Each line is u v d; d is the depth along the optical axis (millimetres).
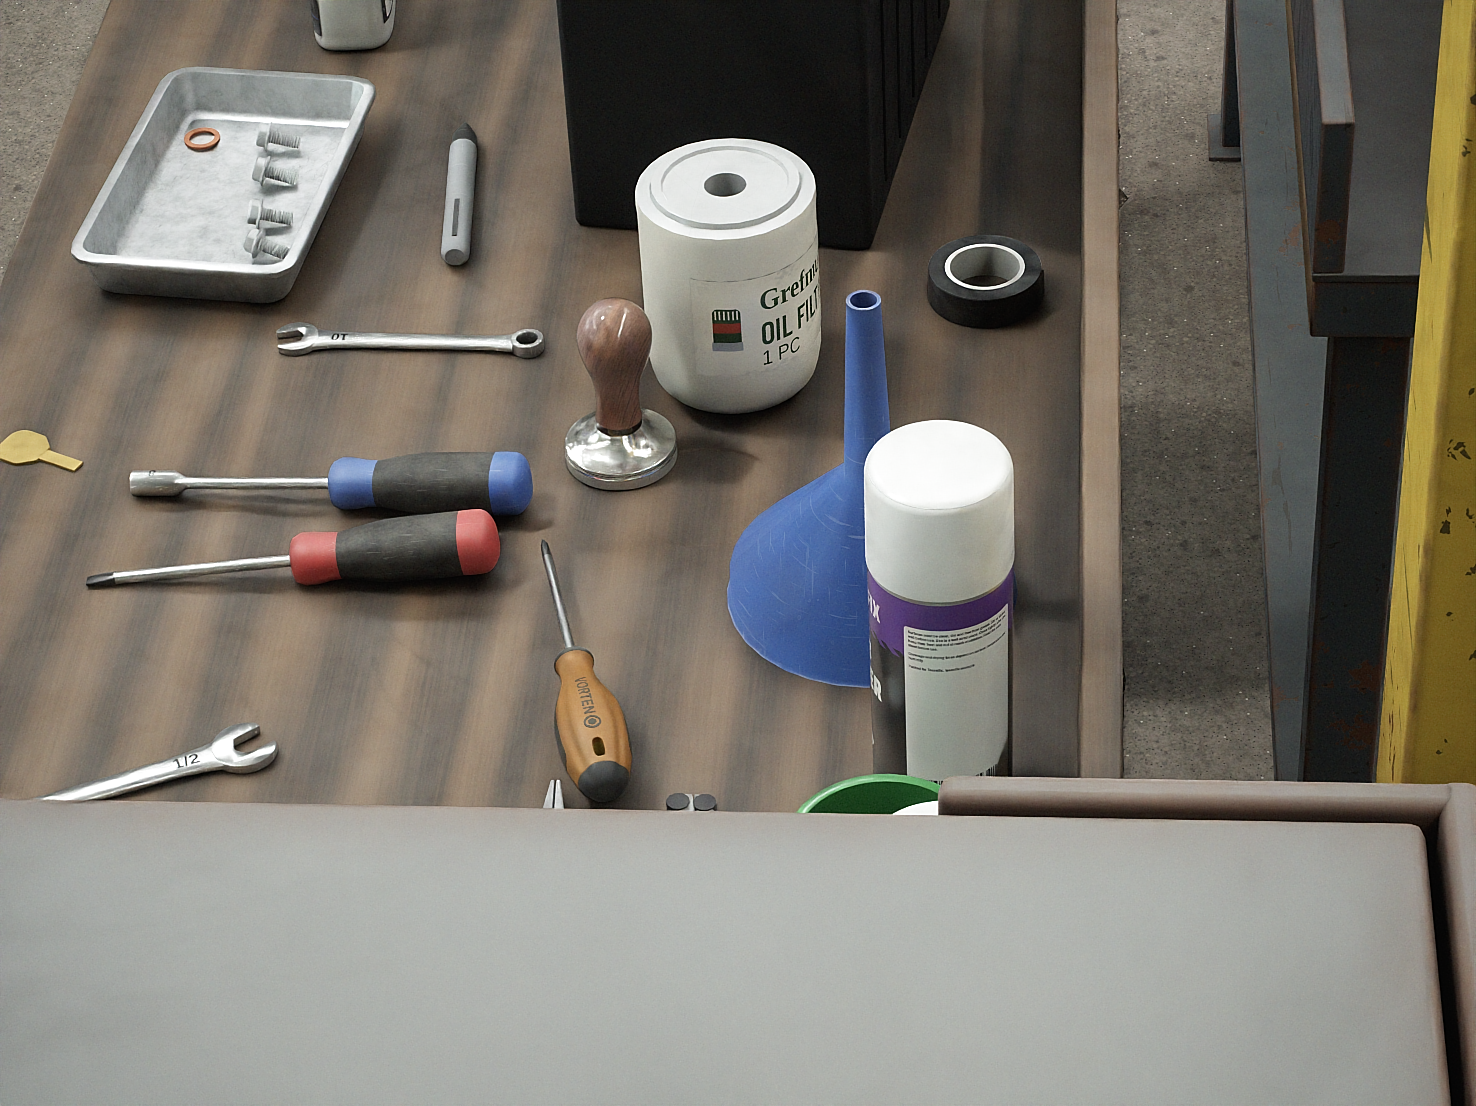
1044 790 247
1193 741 3038
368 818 248
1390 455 2189
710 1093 228
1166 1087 227
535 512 1900
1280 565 2860
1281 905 238
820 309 1948
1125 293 3520
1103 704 1591
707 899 241
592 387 1980
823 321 2016
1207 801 246
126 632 1841
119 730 1786
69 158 2173
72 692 1809
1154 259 3560
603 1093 228
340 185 2139
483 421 1961
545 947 238
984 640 1625
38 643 1838
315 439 1955
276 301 2053
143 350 2023
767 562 1809
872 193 2045
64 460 1948
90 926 241
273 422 1968
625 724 1738
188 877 244
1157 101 3772
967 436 1607
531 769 1752
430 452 1897
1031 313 2014
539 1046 231
